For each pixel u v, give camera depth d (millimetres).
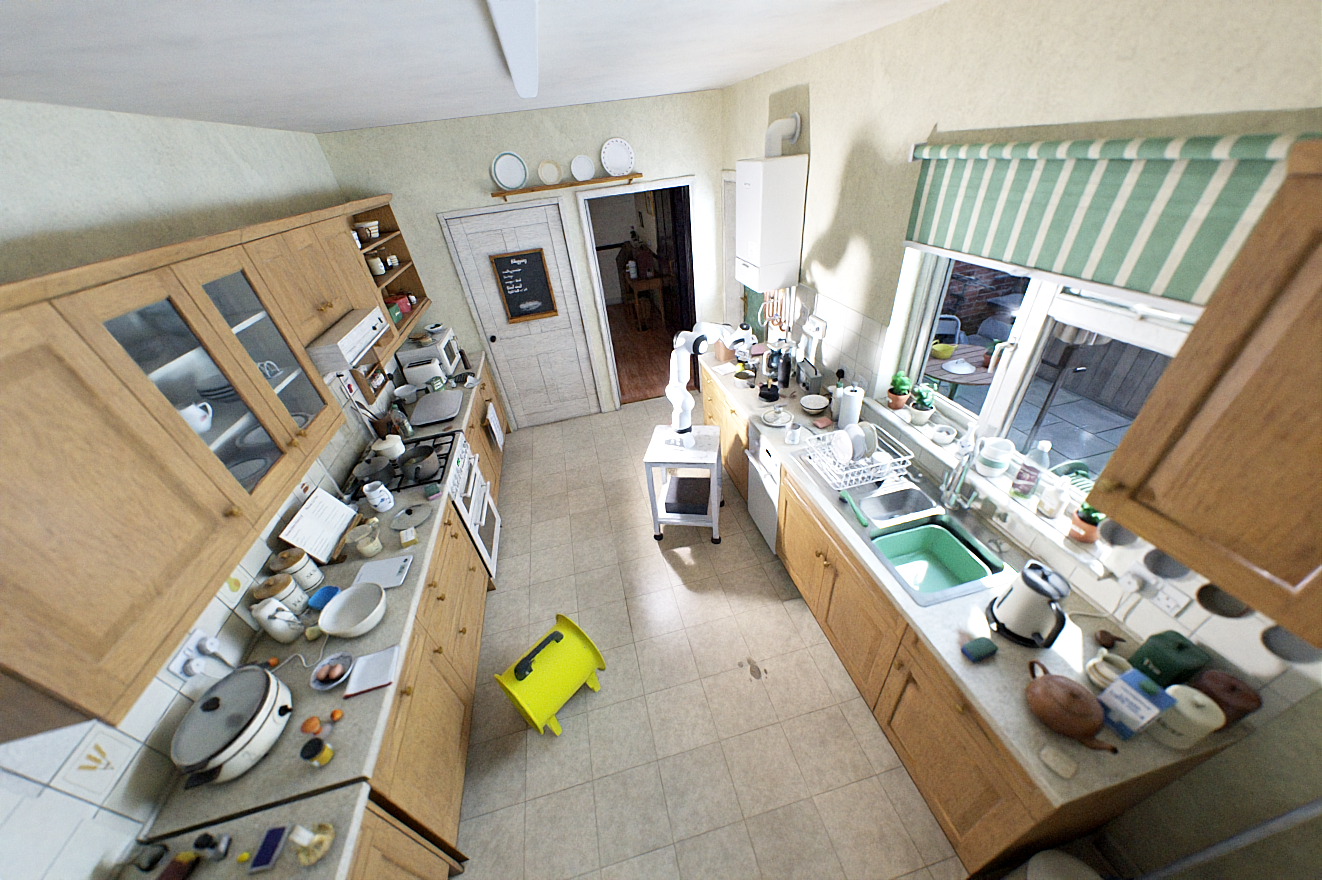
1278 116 897
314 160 2930
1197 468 896
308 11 905
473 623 2392
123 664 976
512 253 3676
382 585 1820
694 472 3721
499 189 3423
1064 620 1223
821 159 2377
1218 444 858
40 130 1337
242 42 1039
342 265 2340
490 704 2299
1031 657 1339
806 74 2347
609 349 4337
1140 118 1100
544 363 4281
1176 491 938
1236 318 798
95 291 1087
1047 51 1262
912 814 1766
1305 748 1054
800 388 2856
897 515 2034
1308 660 912
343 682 1504
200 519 1233
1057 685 1165
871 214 2096
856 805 1807
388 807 1400
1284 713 1076
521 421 4568
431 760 1671
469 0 955
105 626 959
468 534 2642
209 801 1249
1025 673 1304
